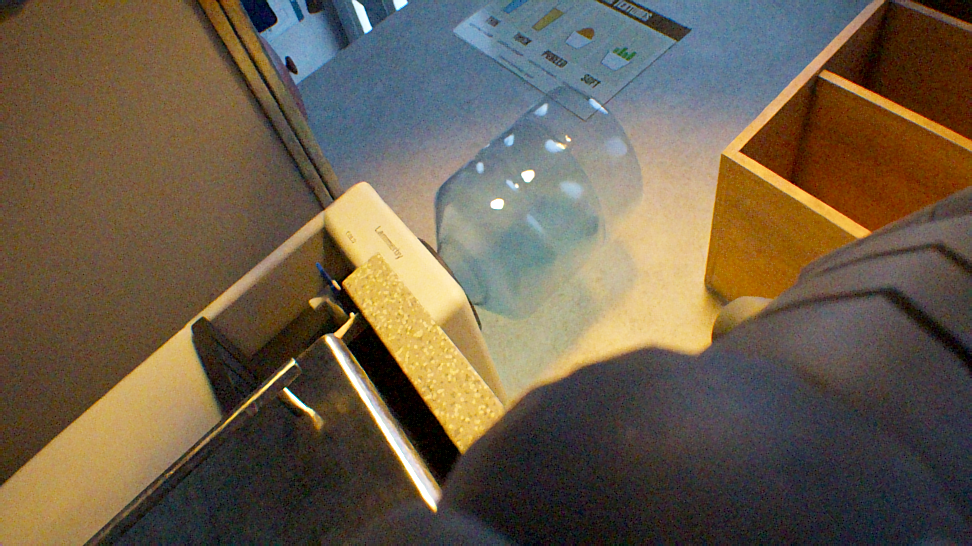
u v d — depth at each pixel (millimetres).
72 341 929
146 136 851
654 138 1310
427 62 1674
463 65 1626
